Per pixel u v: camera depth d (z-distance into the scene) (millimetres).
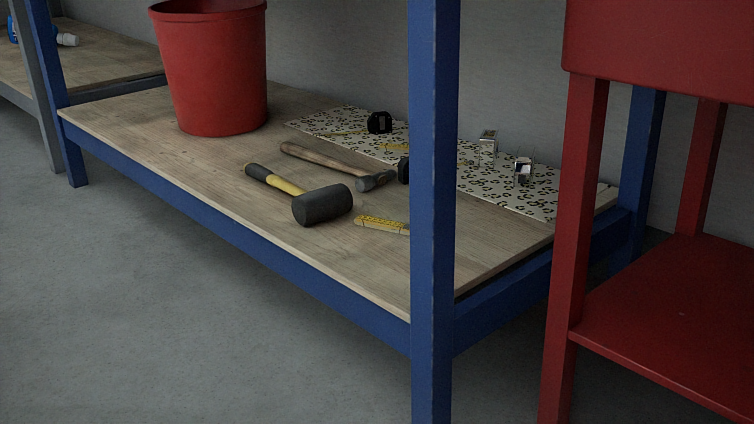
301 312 1389
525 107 1481
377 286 1014
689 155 1143
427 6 736
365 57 1828
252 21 1565
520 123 1505
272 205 1283
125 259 1613
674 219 1300
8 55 2565
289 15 2027
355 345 1284
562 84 1393
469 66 1564
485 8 1479
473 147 1521
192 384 1197
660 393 1140
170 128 1718
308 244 1139
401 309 957
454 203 859
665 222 1316
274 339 1309
